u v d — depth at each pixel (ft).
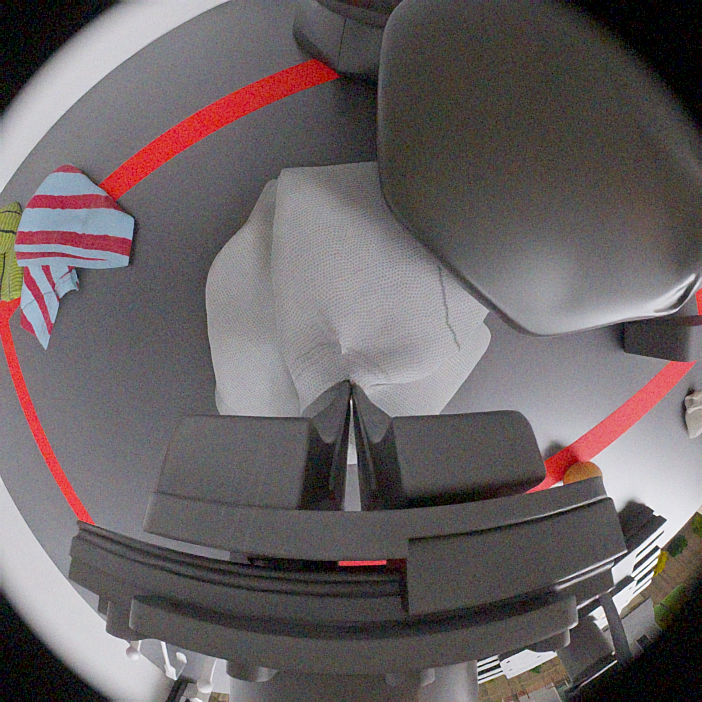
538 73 0.227
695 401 0.612
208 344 0.650
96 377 0.669
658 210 0.250
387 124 0.301
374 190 0.507
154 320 0.644
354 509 0.698
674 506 0.713
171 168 0.592
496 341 0.636
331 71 0.550
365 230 0.487
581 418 0.658
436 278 0.484
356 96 0.562
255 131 0.579
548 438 0.666
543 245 0.332
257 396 0.615
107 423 0.687
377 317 0.497
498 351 0.639
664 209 0.244
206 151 0.586
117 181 0.593
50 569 0.787
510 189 0.308
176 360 0.656
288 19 0.515
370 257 0.483
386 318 0.499
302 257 0.469
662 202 0.242
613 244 0.301
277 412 0.632
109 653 0.745
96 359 0.662
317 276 0.466
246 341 0.584
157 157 0.586
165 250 0.621
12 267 0.571
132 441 0.691
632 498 0.698
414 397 0.561
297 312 0.501
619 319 0.344
